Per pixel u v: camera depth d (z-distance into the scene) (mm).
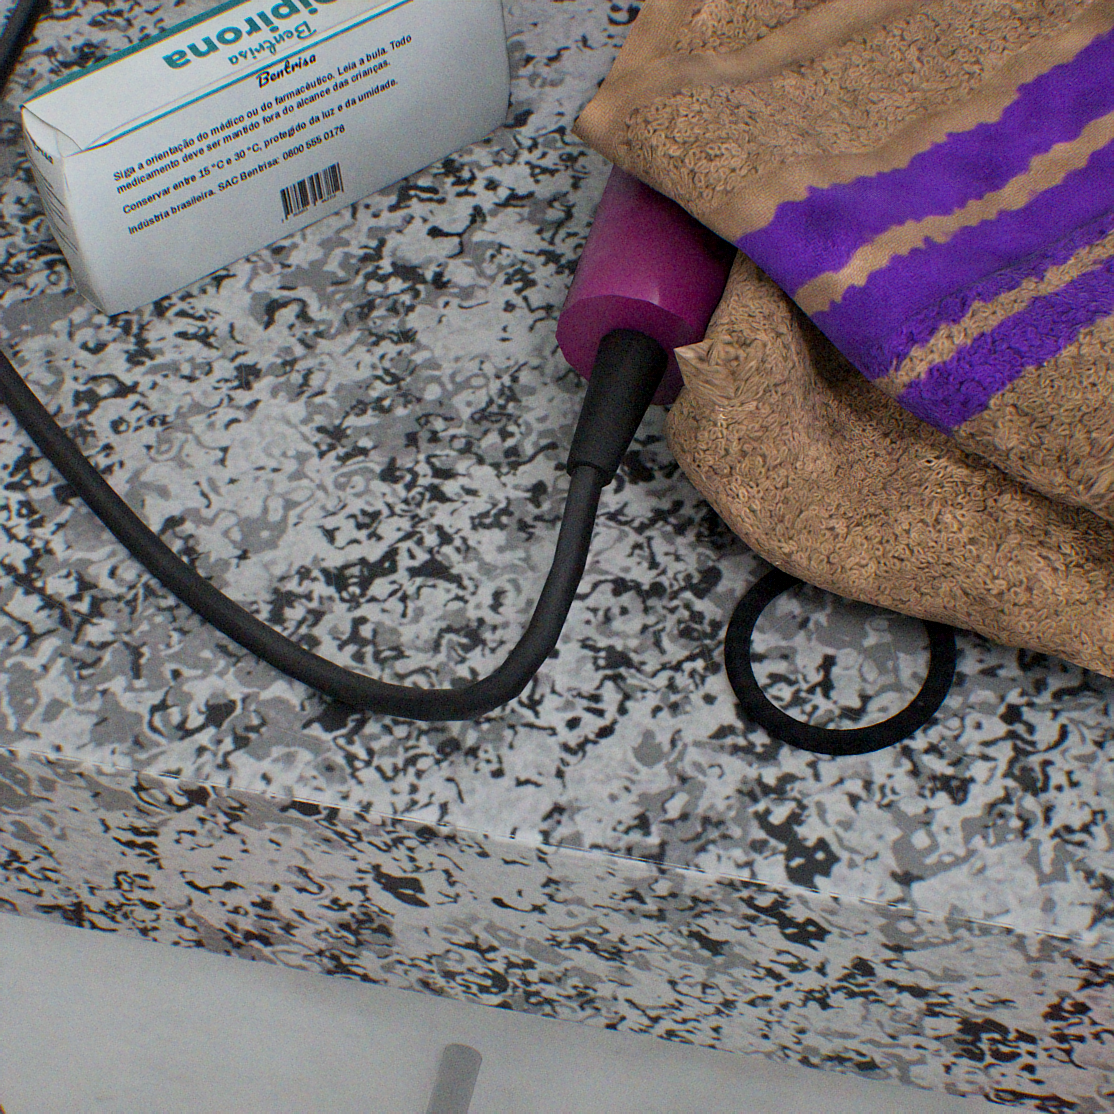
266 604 501
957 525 463
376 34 536
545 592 459
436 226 561
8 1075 696
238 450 526
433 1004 598
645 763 473
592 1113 625
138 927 532
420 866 482
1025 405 449
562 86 585
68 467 516
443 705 462
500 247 556
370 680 478
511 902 485
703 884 462
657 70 480
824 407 487
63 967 632
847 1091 582
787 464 474
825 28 495
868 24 497
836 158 476
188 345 544
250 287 553
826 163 474
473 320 543
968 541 462
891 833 461
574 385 530
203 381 538
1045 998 464
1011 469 454
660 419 523
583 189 565
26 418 525
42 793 496
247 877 503
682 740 476
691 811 467
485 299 547
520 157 572
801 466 476
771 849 461
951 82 489
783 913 463
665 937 481
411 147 564
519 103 583
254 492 519
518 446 521
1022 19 495
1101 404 443
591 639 491
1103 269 461
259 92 528
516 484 515
